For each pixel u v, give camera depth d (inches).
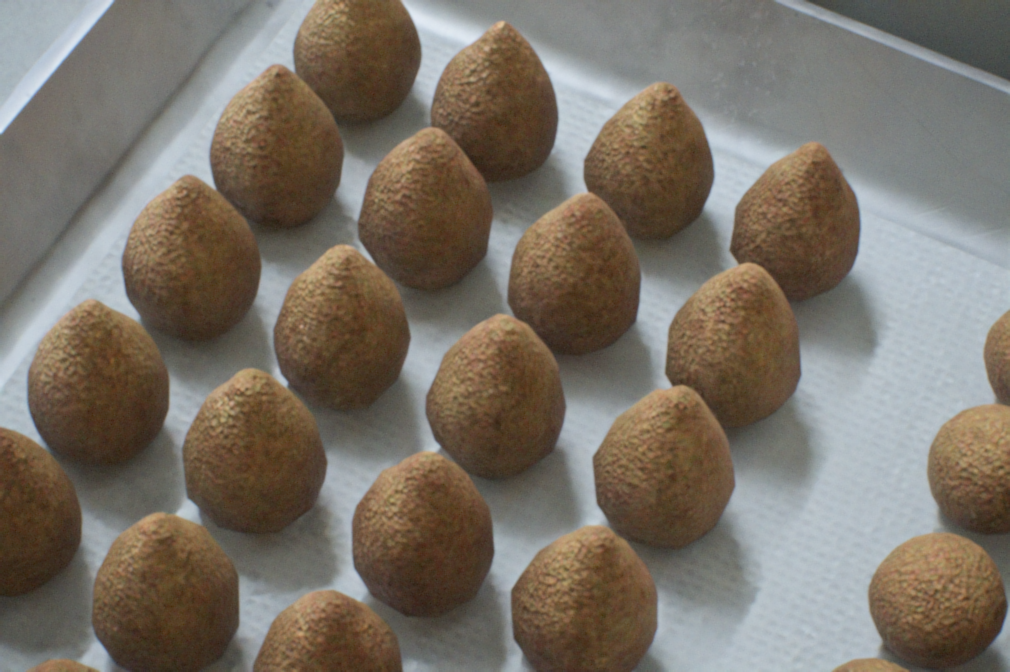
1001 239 24.12
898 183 24.38
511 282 22.53
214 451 20.69
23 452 20.03
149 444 21.65
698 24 24.57
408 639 20.98
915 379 23.05
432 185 22.26
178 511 21.60
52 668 18.60
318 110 22.88
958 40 24.97
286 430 20.66
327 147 23.02
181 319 22.13
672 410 20.61
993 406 21.66
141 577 19.59
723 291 21.60
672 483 20.83
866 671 19.89
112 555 19.88
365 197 22.82
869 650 21.22
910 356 23.21
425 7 25.49
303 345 21.63
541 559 20.16
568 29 25.10
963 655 20.55
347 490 21.86
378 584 20.57
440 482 20.07
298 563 21.36
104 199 23.61
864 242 24.03
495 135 23.37
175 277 21.87
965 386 23.04
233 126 22.84
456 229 22.53
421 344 22.90
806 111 24.49
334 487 21.87
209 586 19.84
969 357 23.25
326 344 21.54
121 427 21.17
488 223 22.88
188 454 21.01
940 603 20.37
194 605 19.76
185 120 24.38
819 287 23.03
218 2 24.89
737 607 21.40
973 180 24.11
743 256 23.07
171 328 22.25
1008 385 22.27
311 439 20.96
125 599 19.71
